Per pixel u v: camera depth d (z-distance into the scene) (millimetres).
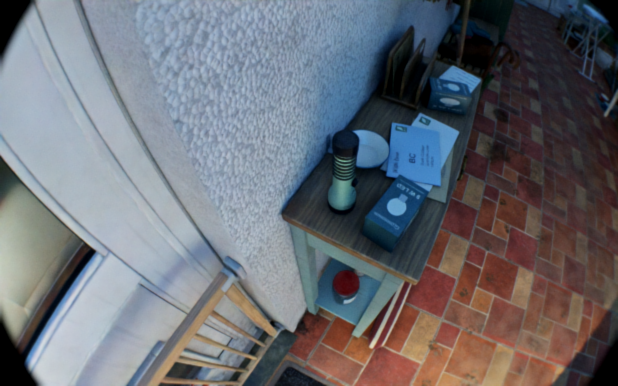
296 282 892
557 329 1056
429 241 508
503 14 1995
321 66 465
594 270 1203
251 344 1159
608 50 3717
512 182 1627
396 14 686
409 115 705
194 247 561
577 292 1150
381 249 505
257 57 320
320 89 499
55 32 178
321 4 378
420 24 980
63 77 212
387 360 1106
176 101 248
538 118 2008
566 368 913
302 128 503
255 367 1100
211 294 532
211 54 258
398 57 689
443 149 629
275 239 601
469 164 1718
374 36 615
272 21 310
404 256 495
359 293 1083
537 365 970
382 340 1112
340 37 476
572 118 2042
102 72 254
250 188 435
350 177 475
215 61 267
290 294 891
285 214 552
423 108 722
